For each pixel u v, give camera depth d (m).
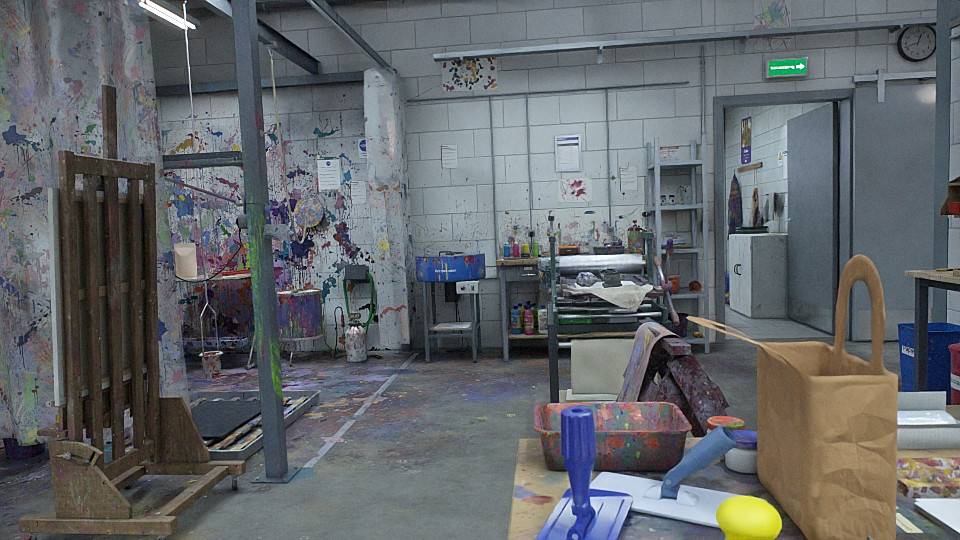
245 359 5.860
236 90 5.894
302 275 6.002
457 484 2.837
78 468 2.355
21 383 3.327
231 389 4.752
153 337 2.833
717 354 5.206
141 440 2.775
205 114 5.974
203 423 3.711
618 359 2.691
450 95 5.703
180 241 6.105
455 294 5.430
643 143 5.556
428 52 5.692
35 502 2.835
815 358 0.979
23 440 3.102
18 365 3.077
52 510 2.743
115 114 2.545
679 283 5.622
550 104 5.612
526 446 1.197
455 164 5.747
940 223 3.921
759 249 6.764
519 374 4.827
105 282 2.578
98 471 2.354
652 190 5.578
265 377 2.952
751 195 8.178
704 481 1.004
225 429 3.579
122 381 2.646
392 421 3.799
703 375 1.825
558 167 5.645
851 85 5.321
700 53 5.434
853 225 5.359
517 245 5.595
